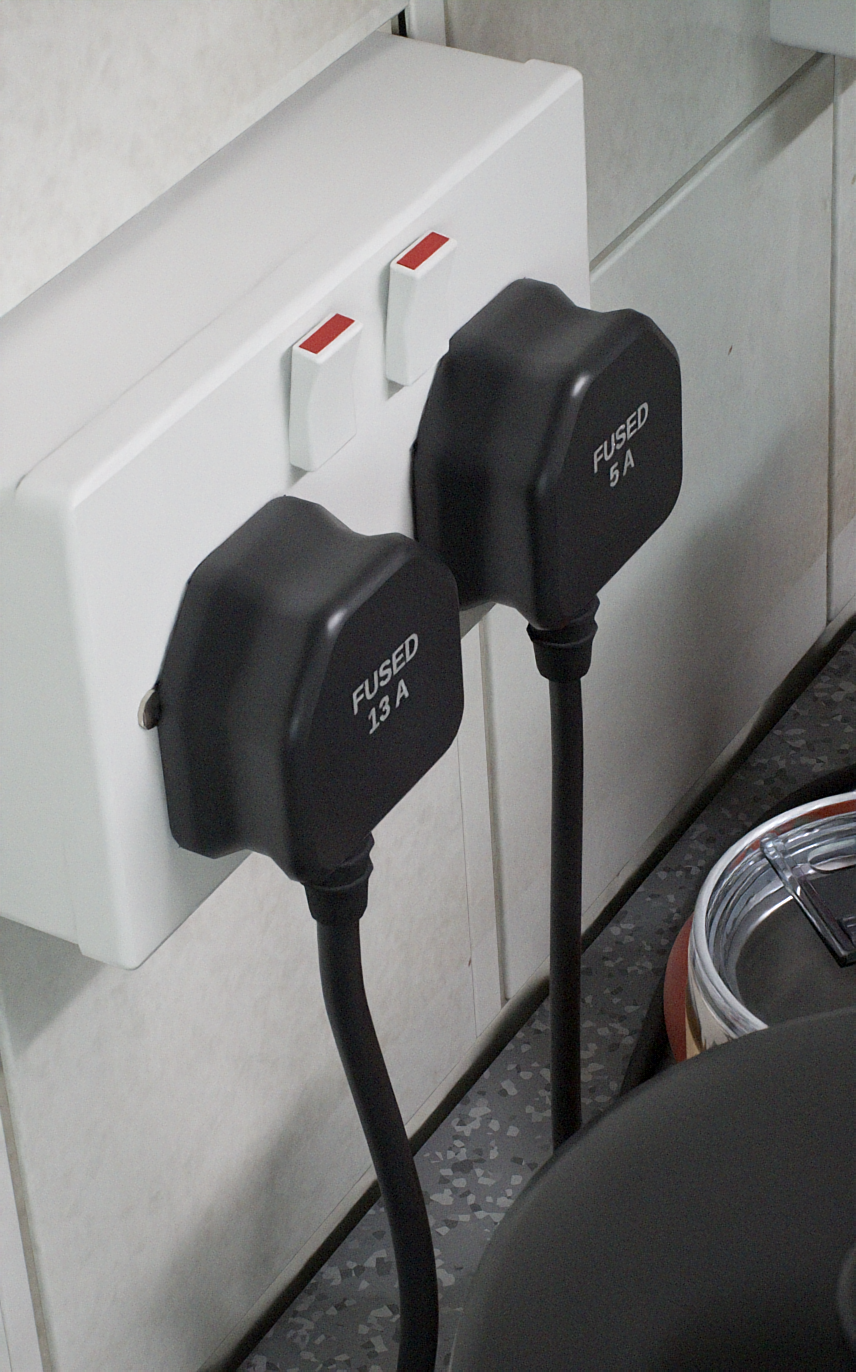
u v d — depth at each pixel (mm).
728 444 756
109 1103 601
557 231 583
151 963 601
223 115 551
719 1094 393
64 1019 581
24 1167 584
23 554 487
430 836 681
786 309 764
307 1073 662
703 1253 371
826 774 787
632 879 786
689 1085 396
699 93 697
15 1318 594
